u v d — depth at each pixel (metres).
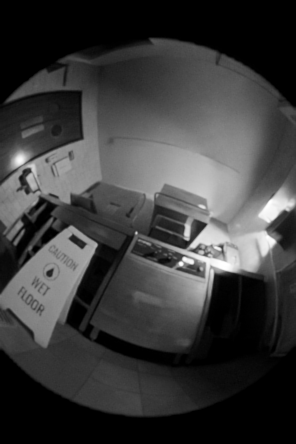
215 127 0.981
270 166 0.840
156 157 1.749
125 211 2.013
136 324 0.468
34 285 0.249
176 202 1.200
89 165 1.929
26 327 0.121
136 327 0.456
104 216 1.881
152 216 1.365
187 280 0.668
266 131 0.523
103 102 1.049
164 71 0.440
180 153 1.491
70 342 0.249
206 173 1.617
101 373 0.134
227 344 0.615
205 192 1.890
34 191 0.864
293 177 0.349
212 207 2.053
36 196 1.071
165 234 1.692
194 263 0.756
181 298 0.588
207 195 1.916
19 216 0.838
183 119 1.083
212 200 1.942
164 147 1.505
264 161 0.897
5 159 0.351
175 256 0.780
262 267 0.830
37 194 1.077
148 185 2.274
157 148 1.557
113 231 0.885
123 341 0.560
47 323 0.189
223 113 0.743
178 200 1.134
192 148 1.400
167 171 1.887
